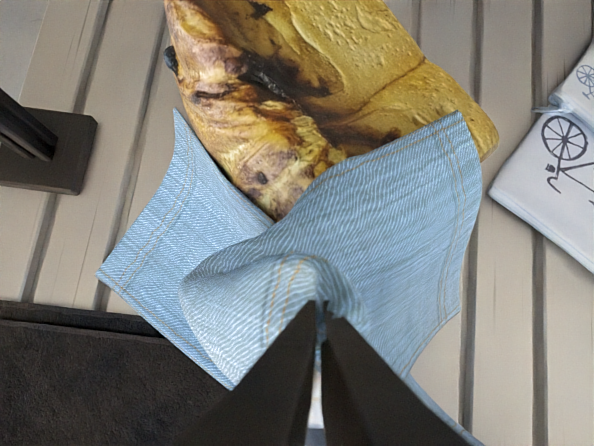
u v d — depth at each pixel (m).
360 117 0.245
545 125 0.335
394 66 0.262
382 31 0.266
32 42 1.170
